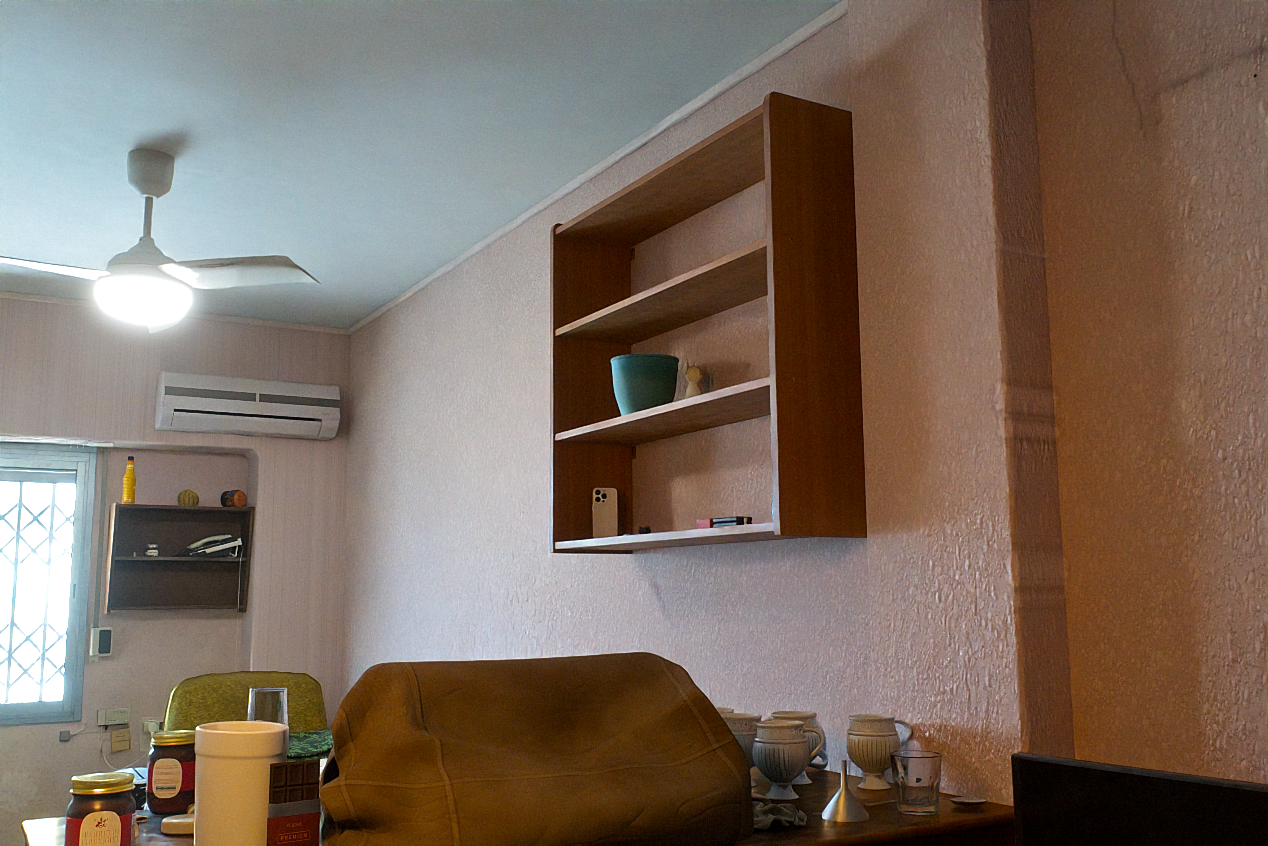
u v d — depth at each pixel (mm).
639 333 3225
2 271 4747
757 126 2538
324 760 3673
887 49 2329
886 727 2097
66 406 5122
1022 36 2151
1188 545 1823
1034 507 2005
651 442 3247
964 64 2144
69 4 2619
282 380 5623
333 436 5585
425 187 3810
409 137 3394
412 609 4802
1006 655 1968
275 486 5542
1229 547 1765
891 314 2268
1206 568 1795
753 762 2130
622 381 2977
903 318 2238
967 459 2073
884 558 2239
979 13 2120
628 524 3295
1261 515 1725
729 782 1603
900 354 2238
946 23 2191
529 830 1438
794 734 2001
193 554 5414
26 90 3060
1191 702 1802
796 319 2397
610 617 3380
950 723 2066
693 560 3025
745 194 2932
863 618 2454
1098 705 1945
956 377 2109
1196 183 1853
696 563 3012
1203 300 1829
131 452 5458
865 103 2376
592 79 3021
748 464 2845
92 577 5305
